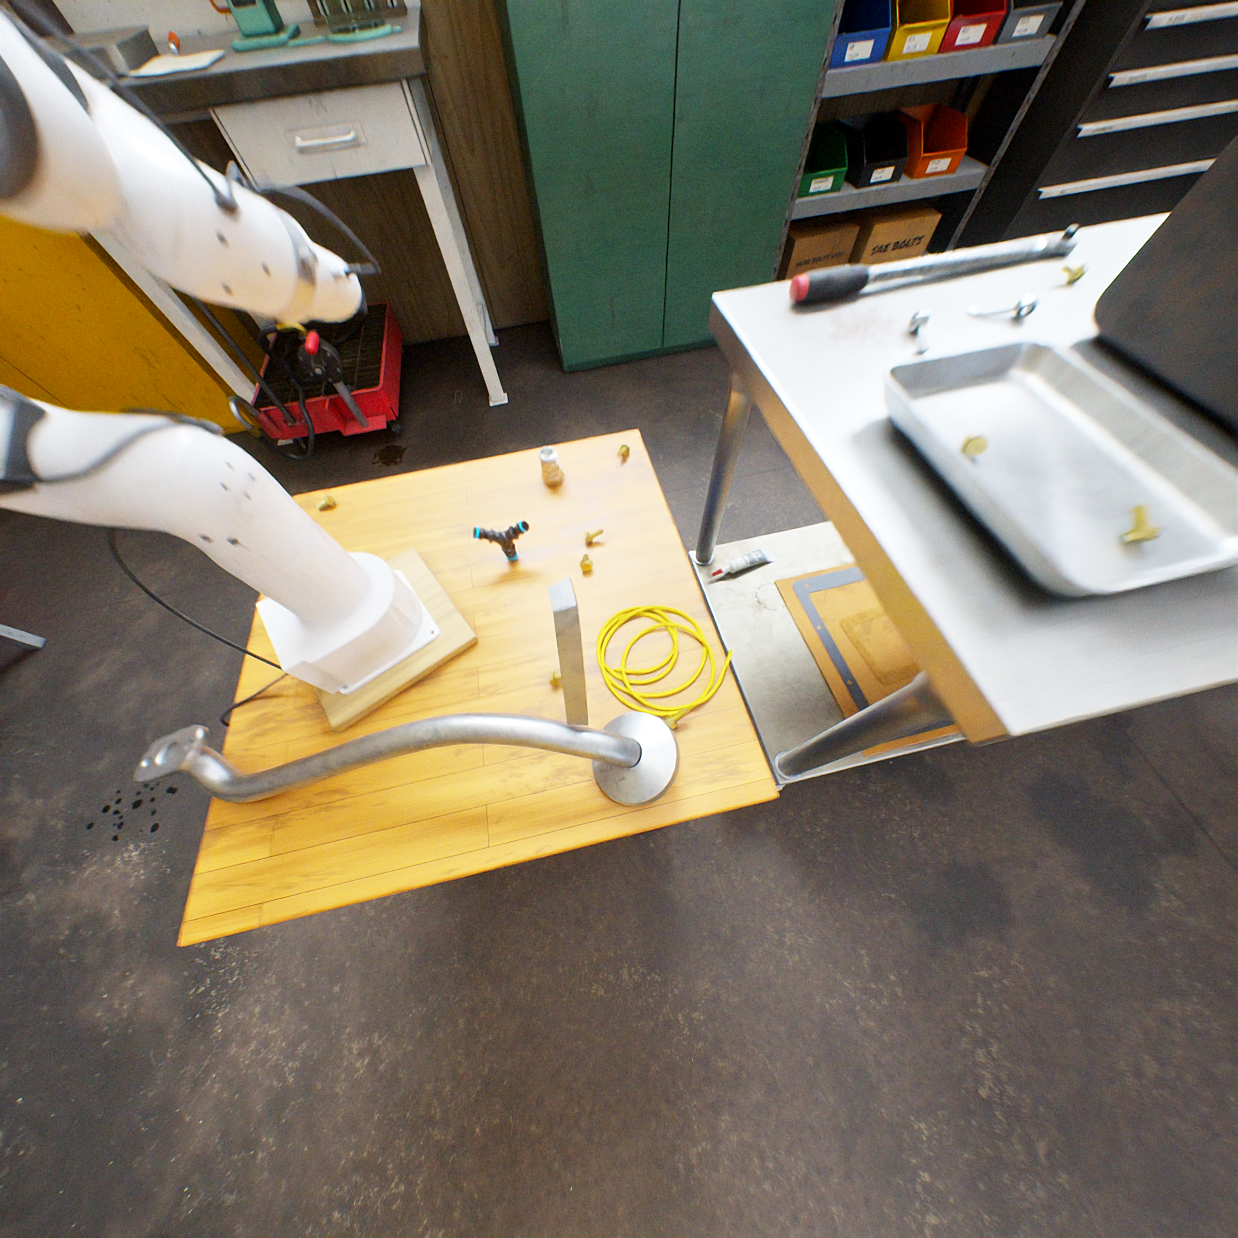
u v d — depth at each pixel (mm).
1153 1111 708
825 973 817
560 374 1833
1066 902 850
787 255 1766
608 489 627
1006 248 515
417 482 658
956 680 293
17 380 1435
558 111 1173
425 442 1661
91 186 214
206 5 1150
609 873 918
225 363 1429
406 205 1594
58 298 1284
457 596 549
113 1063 812
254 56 982
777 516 1378
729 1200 687
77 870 981
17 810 1056
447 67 1345
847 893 877
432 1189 711
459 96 1400
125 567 360
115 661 1251
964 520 340
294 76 945
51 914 940
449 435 1674
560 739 367
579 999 819
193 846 992
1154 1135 695
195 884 404
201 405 1624
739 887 893
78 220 220
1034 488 336
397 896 920
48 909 945
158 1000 855
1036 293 495
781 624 889
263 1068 796
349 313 393
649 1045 782
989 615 298
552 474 619
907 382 394
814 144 1650
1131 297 401
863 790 970
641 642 502
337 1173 726
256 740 470
